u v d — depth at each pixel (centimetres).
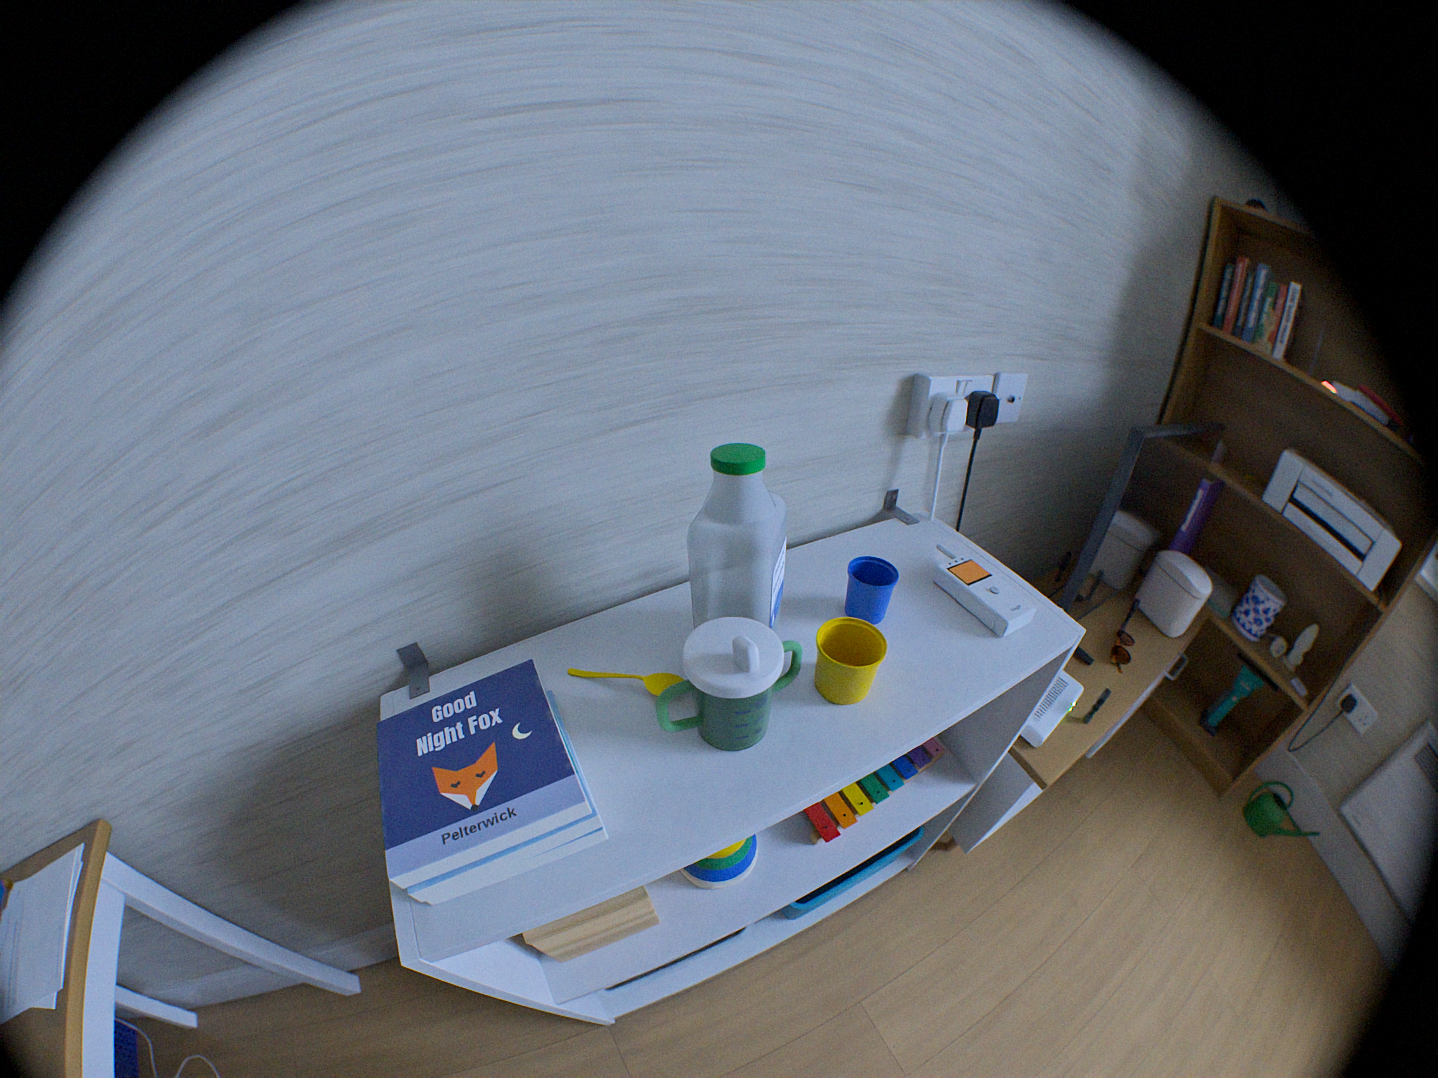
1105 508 58.0
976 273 42.4
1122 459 51.6
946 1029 74.7
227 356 22.5
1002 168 31.7
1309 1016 40.1
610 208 28.2
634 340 37.3
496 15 12.6
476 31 13.3
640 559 54.3
